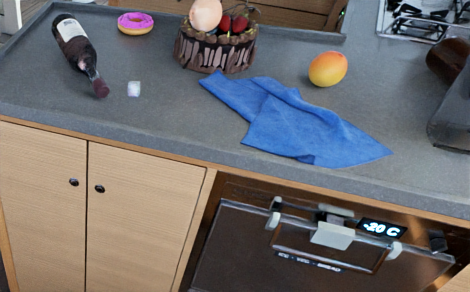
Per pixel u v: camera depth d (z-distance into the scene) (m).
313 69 0.963
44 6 1.298
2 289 1.717
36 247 1.319
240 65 1.036
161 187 0.949
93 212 1.098
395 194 0.743
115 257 1.203
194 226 0.999
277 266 0.976
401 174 0.783
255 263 0.996
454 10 1.288
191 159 0.865
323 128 0.879
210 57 1.019
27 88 0.997
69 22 1.041
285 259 0.951
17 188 1.143
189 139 0.833
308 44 1.149
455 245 0.782
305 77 1.028
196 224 0.991
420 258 0.819
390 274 0.873
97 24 1.243
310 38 1.175
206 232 0.996
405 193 0.735
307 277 0.966
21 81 1.019
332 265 0.857
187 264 1.105
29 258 1.382
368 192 0.759
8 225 1.289
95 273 1.301
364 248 0.850
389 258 0.817
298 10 1.705
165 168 0.906
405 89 0.988
